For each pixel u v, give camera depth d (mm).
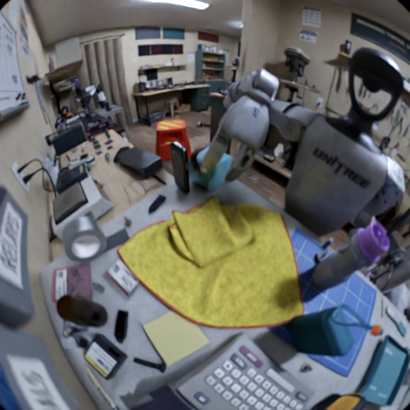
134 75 2525
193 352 177
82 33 1077
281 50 1119
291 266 266
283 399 89
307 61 946
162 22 1732
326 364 128
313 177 280
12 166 239
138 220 341
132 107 3032
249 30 815
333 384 93
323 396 81
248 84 214
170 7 1095
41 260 263
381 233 128
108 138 802
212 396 102
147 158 527
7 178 207
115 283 244
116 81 2322
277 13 728
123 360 149
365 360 98
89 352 139
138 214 352
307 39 810
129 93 2751
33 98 502
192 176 402
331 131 219
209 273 264
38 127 583
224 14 1417
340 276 179
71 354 133
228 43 3232
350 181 219
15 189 244
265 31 885
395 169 155
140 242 295
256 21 749
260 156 1864
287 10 644
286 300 224
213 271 263
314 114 252
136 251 282
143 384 130
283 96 1526
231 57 3703
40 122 641
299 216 370
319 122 236
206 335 197
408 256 457
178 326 199
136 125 3182
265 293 236
